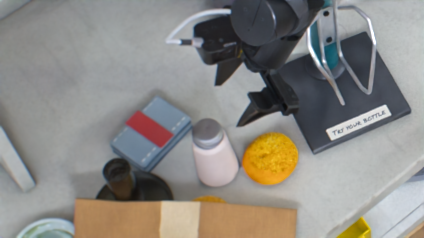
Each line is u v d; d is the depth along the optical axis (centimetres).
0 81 164.7
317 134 158.5
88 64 166.3
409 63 166.7
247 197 155.2
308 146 159.4
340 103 161.2
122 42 168.3
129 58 166.9
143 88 164.2
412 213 185.2
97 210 146.6
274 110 138.8
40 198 155.0
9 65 166.1
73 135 160.1
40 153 158.6
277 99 138.6
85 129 160.6
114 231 147.3
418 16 171.0
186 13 171.1
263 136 156.6
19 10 171.2
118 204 146.5
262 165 154.1
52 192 155.5
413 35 169.2
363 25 170.1
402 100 161.5
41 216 153.6
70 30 169.4
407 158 158.5
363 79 163.3
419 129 160.9
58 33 169.1
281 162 154.5
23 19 170.4
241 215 149.9
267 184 155.2
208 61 133.1
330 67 162.4
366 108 160.8
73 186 156.0
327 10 150.7
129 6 171.7
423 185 187.8
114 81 164.8
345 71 164.0
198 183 156.3
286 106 138.3
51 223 151.0
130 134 157.0
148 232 147.8
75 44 168.1
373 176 157.0
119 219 147.0
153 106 159.3
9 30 169.3
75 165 157.6
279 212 151.2
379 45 168.3
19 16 170.7
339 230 154.3
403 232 183.6
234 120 161.5
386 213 185.2
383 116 160.0
